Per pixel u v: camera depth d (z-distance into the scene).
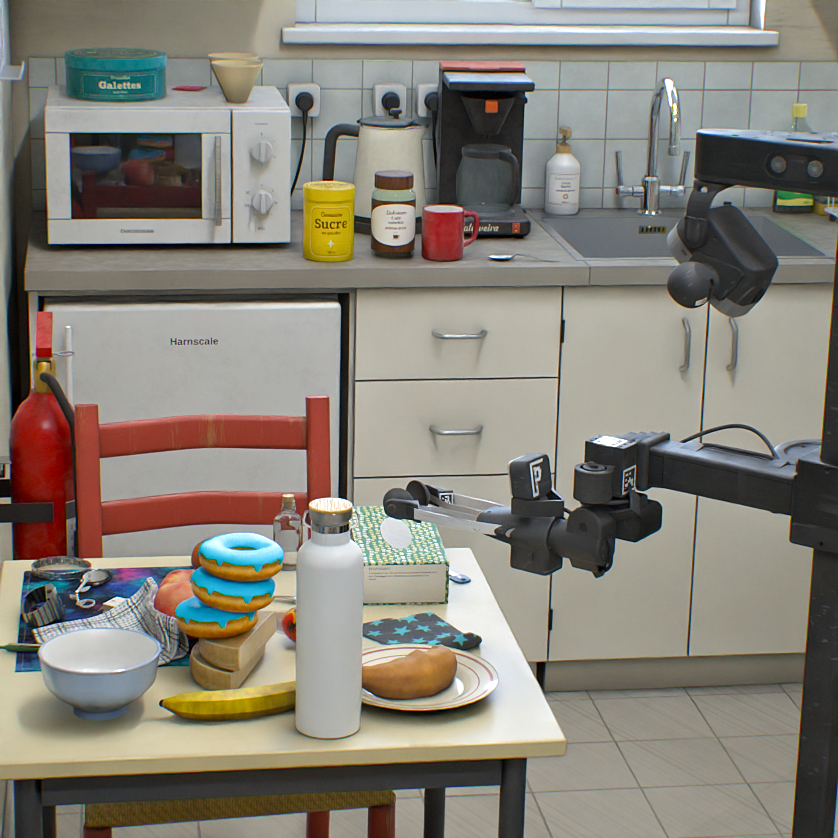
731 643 4.325
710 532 4.252
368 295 4.018
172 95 4.207
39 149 4.422
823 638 2.353
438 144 4.424
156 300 3.993
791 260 4.136
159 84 4.136
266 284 3.963
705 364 4.157
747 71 4.593
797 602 4.321
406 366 4.067
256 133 4.053
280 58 4.450
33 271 3.895
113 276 3.918
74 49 4.385
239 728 2.377
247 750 2.323
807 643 2.366
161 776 2.355
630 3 4.598
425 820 3.021
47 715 2.400
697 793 3.929
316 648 2.327
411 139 4.272
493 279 4.024
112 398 3.994
